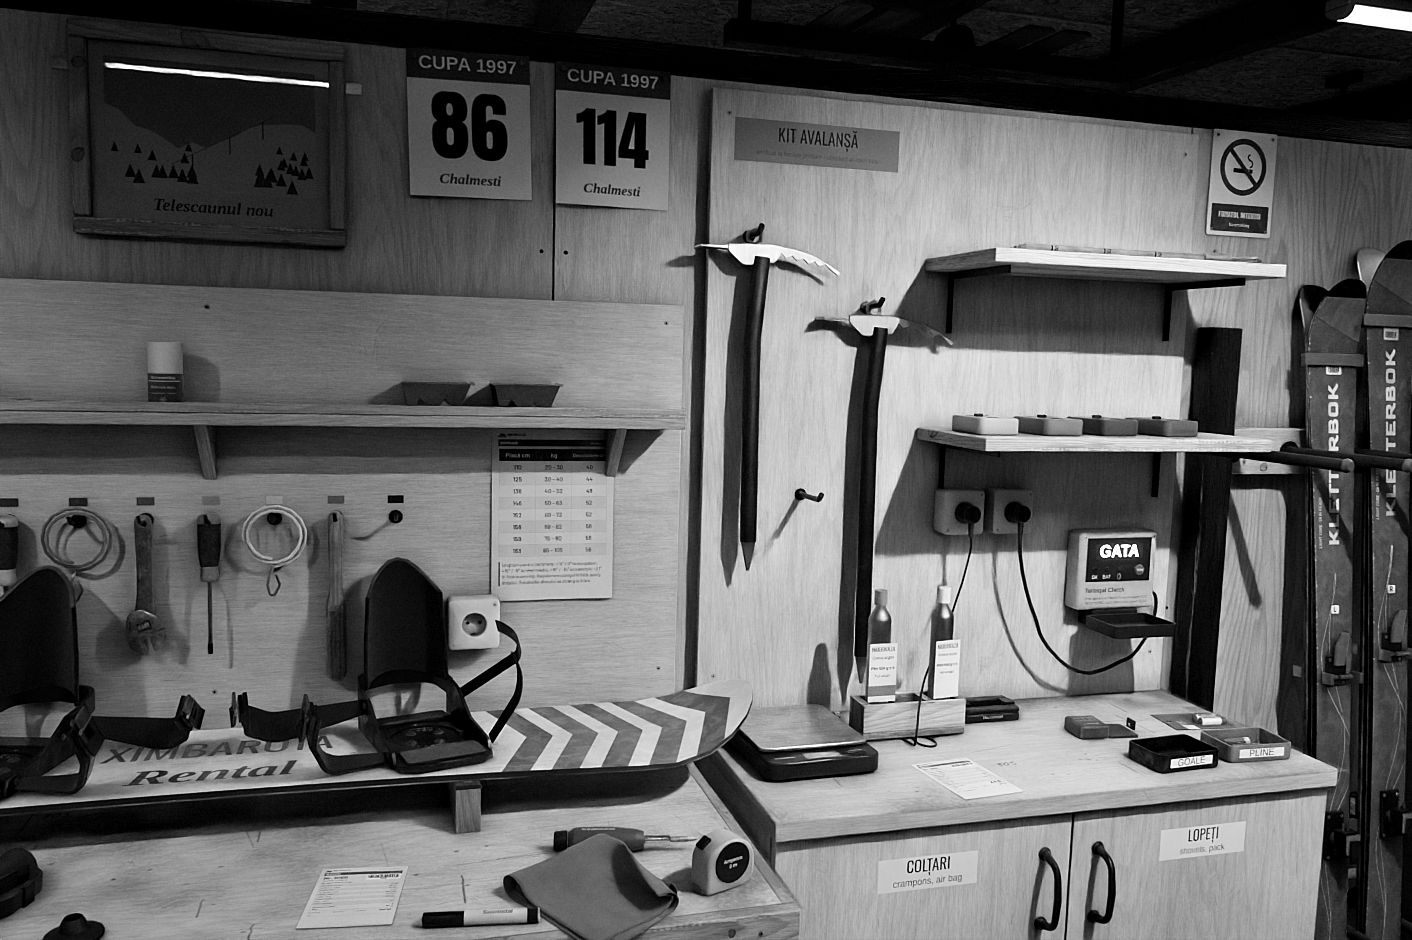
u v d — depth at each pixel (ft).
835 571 6.538
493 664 6.027
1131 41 11.760
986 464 6.738
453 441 5.838
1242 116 7.077
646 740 5.529
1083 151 6.687
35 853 4.674
